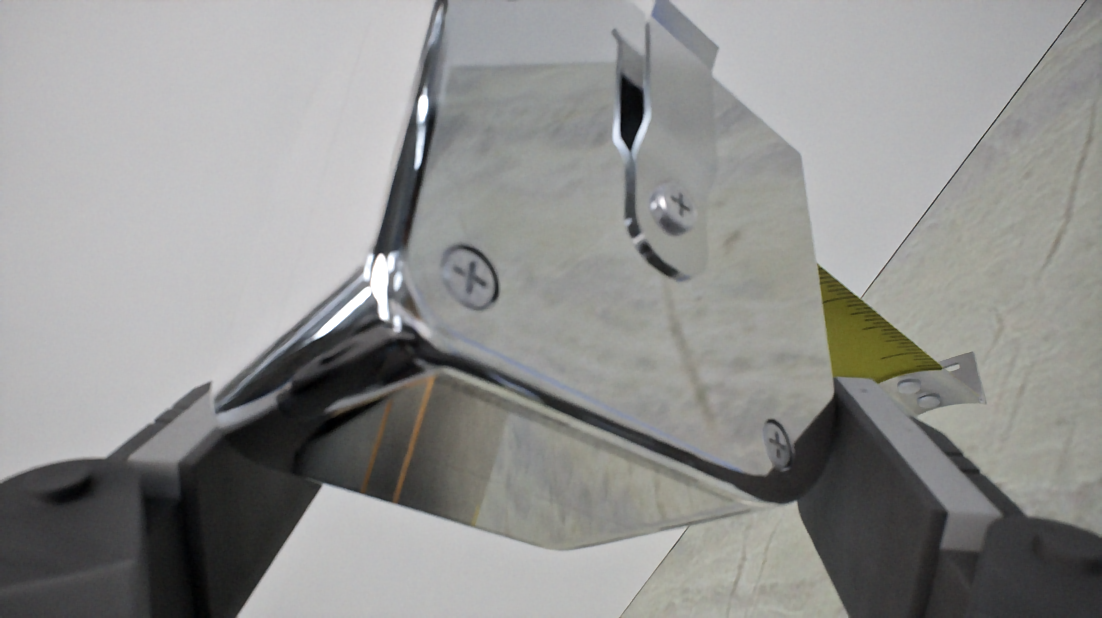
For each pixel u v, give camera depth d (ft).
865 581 0.275
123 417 1.296
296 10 1.073
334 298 0.196
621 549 1.655
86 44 1.042
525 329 0.204
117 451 0.267
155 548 0.226
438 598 1.617
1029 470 1.064
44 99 1.062
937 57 1.289
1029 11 1.284
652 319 0.245
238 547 0.271
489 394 0.196
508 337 0.198
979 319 1.230
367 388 0.201
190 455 0.240
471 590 1.625
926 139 1.354
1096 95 1.206
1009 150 1.311
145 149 1.116
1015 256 1.218
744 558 1.479
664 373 0.239
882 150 1.347
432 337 0.183
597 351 0.221
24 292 1.173
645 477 0.242
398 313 0.181
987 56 1.306
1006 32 1.293
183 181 1.146
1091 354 1.052
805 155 1.323
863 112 1.308
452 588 1.612
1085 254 1.117
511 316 0.202
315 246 0.225
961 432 1.179
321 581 1.536
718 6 1.182
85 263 1.171
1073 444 1.026
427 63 0.219
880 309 1.426
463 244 0.200
